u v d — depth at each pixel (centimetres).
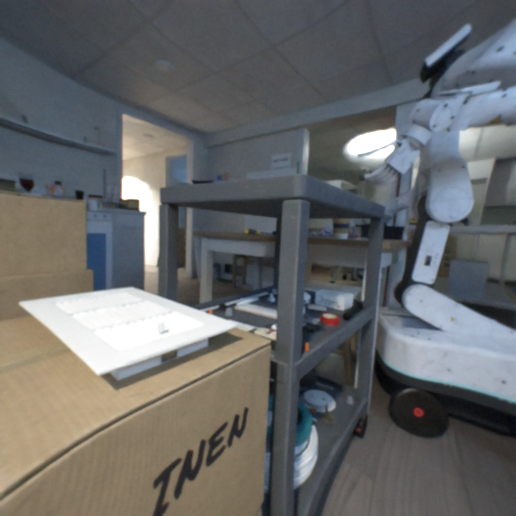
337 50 206.6
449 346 101.6
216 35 196.6
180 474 32.6
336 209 66.8
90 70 255.1
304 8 174.4
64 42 230.3
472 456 105.7
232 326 40.9
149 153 520.7
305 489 67.1
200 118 343.3
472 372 100.4
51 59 254.1
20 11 219.3
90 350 31.2
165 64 229.7
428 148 115.5
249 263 370.3
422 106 83.9
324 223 484.6
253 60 221.3
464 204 109.2
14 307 73.7
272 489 54.4
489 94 81.3
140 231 275.4
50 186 237.4
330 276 487.6
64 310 46.7
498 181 496.6
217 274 401.0
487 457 107.4
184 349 38.5
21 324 48.2
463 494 92.9
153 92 281.7
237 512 42.0
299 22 183.1
